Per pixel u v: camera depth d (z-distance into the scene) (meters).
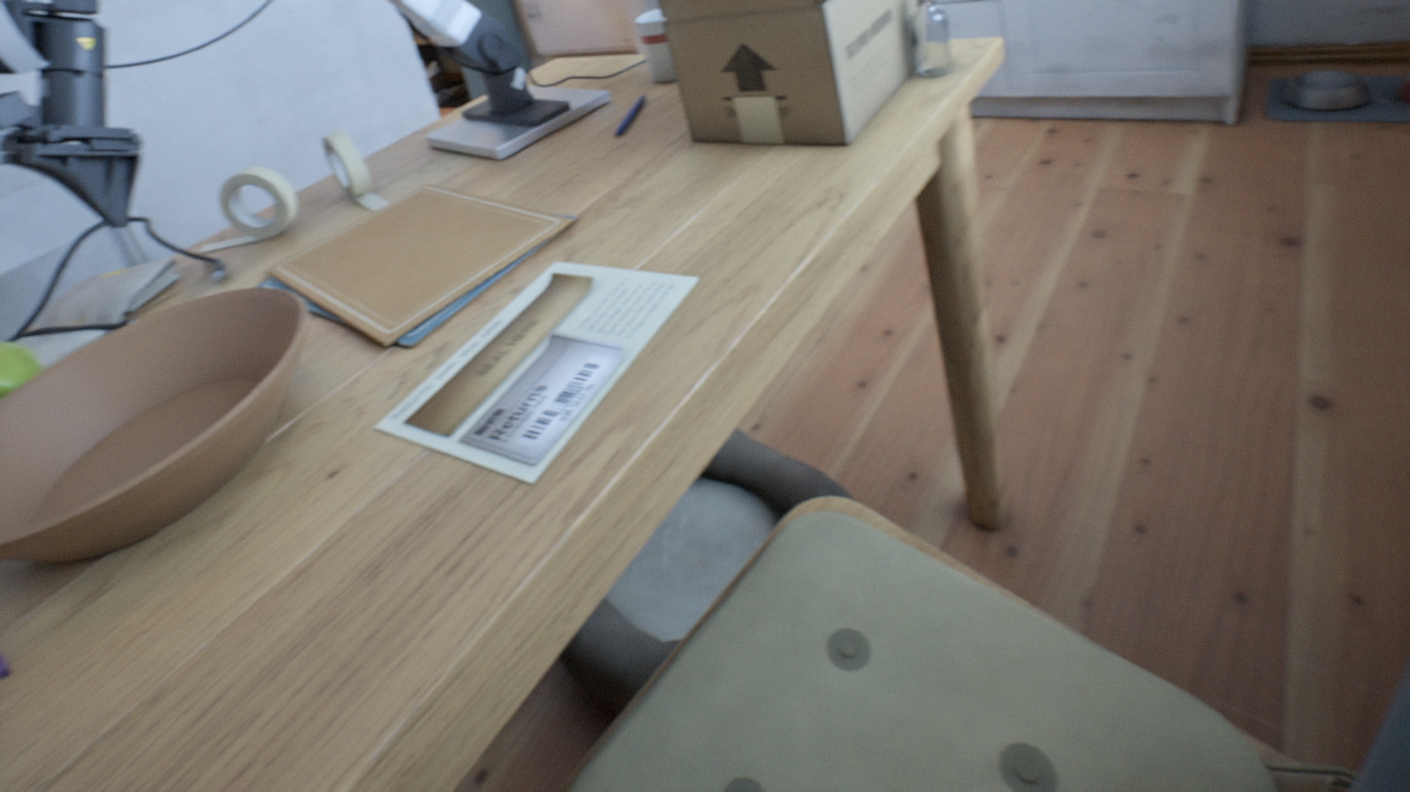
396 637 0.361
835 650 0.551
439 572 0.390
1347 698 0.835
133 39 1.948
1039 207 1.877
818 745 0.498
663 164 0.819
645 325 0.545
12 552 0.418
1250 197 1.694
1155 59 2.029
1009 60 2.264
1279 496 1.060
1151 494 1.112
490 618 0.357
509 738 1.030
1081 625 0.973
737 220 0.657
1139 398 1.274
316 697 0.343
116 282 0.846
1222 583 0.976
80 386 0.596
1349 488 1.045
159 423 0.582
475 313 0.627
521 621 0.369
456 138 1.058
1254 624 0.924
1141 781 0.439
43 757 0.351
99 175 0.761
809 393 1.489
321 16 2.315
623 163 0.852
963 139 0.923
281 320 0.600
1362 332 1.279
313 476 0.488
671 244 0.649
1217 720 0.461
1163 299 1.472
